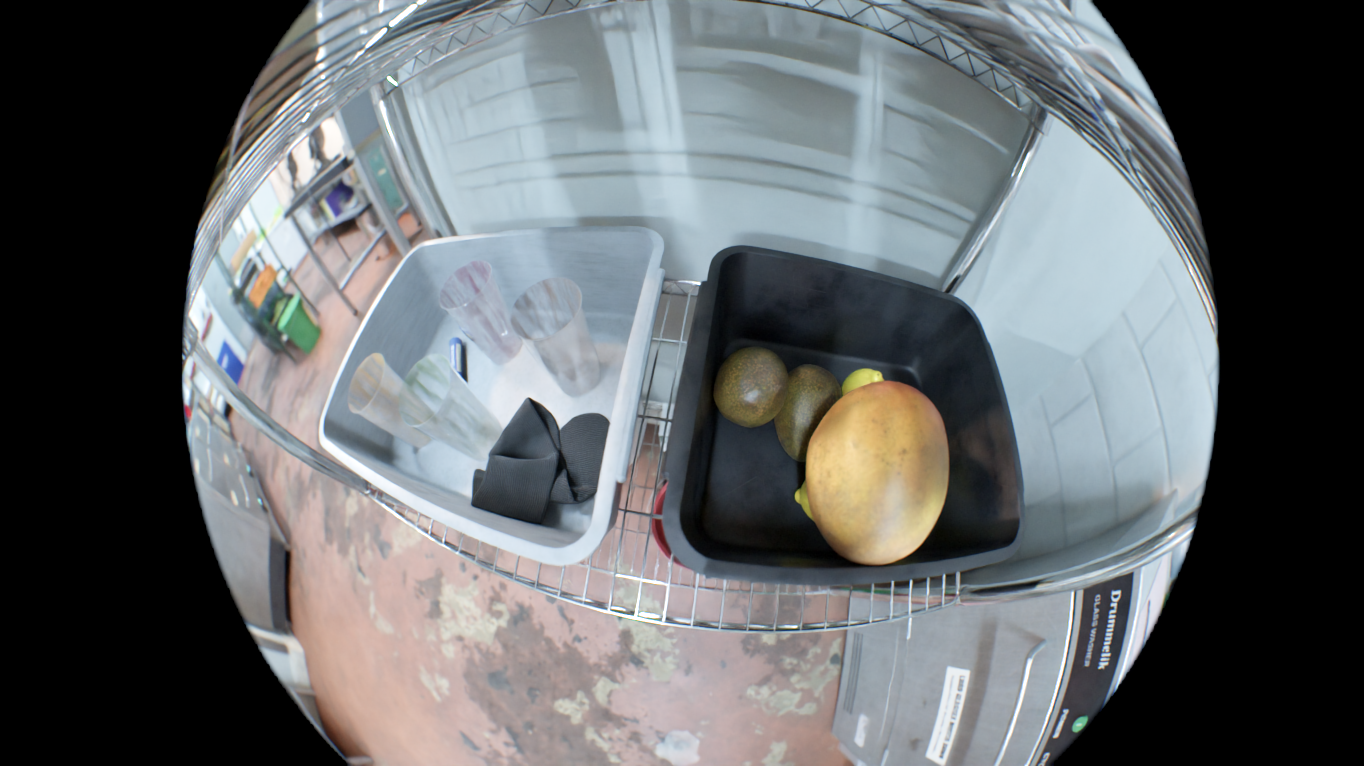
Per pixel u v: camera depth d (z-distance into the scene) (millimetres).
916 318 346
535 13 185
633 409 235
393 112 219
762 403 280
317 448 772
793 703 553
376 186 567
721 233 433
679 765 434
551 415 359
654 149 339
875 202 349
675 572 771
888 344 387
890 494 170
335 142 676
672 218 422
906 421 192
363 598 513
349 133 361
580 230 345
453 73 222
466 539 751
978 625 254
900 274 433
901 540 161
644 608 713
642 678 600
